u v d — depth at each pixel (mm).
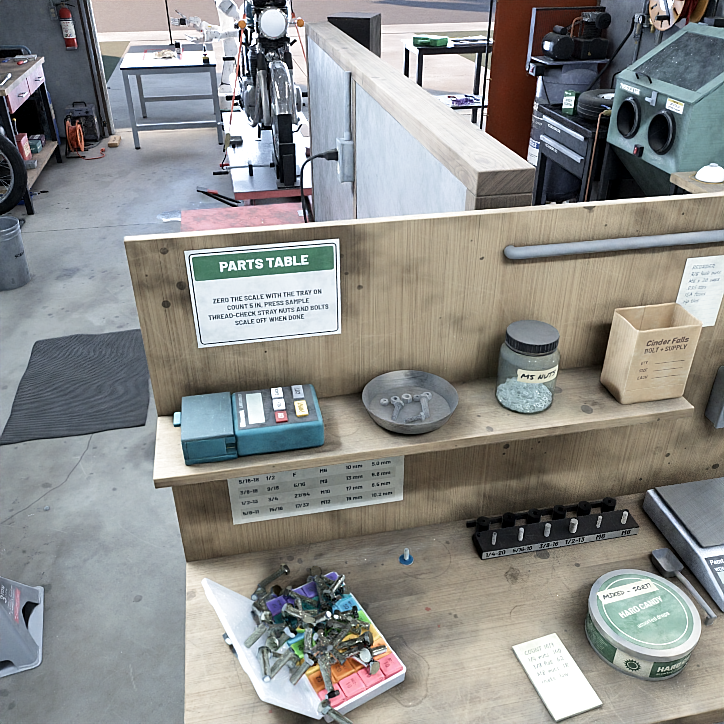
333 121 2210
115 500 2671
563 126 4121
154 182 5995
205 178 6087
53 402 3214
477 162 1044
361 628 1074
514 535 1259
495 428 1039
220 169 6312
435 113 1318
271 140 5303
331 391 1108
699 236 1074
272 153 4653
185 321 995
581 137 3931
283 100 4103
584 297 1113
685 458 1357
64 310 3996
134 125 6768
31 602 2259
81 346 3642
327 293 1016
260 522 1221
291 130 4185
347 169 1929
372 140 1684
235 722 987
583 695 1014
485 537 1255
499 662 1066
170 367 1028
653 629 1043
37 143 6039
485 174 1012
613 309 1137
